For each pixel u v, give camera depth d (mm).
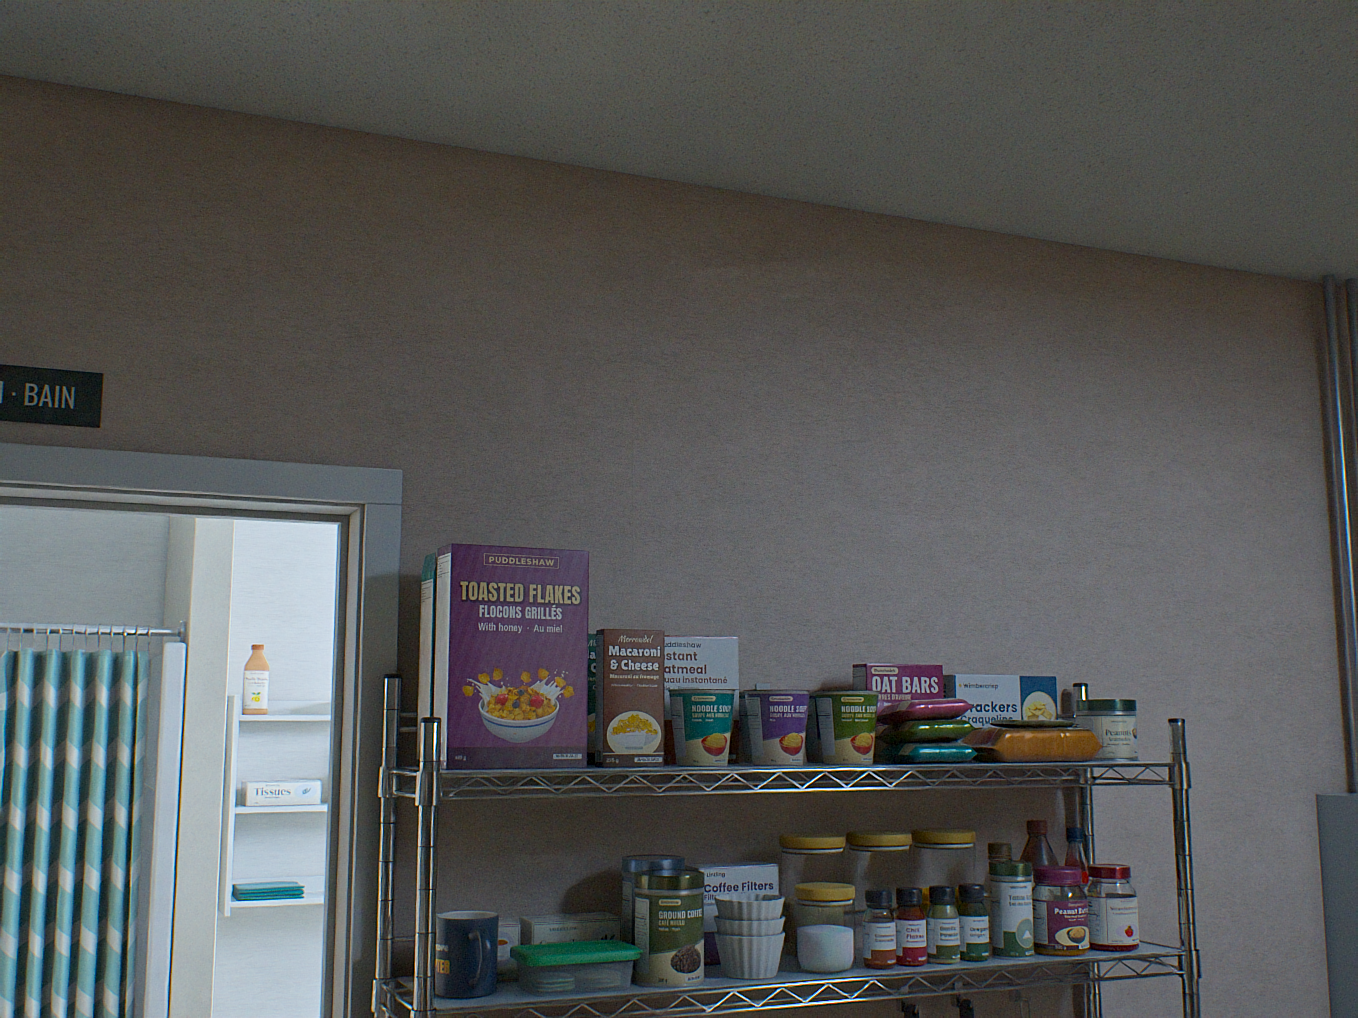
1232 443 2703
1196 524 2641
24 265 1912
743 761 2219
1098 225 2522
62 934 3379
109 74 1935
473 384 2134
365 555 2022
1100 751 2262
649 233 2284
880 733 2160
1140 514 2593
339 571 2096
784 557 2297
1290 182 2321
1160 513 2612
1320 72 1928
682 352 2277
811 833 2166
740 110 2048
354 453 2050
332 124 2097
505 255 2182
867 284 2432
